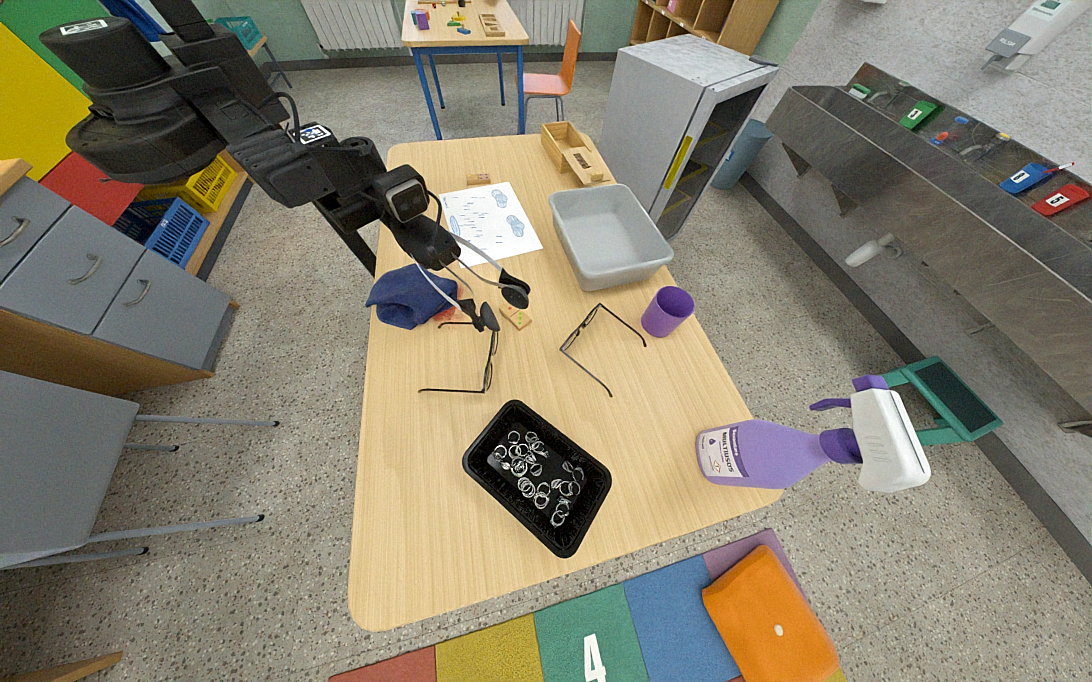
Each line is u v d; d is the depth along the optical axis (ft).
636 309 1.892
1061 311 2.397
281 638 2.566
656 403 1.570
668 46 3.359
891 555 3.136
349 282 4.711
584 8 9.298
